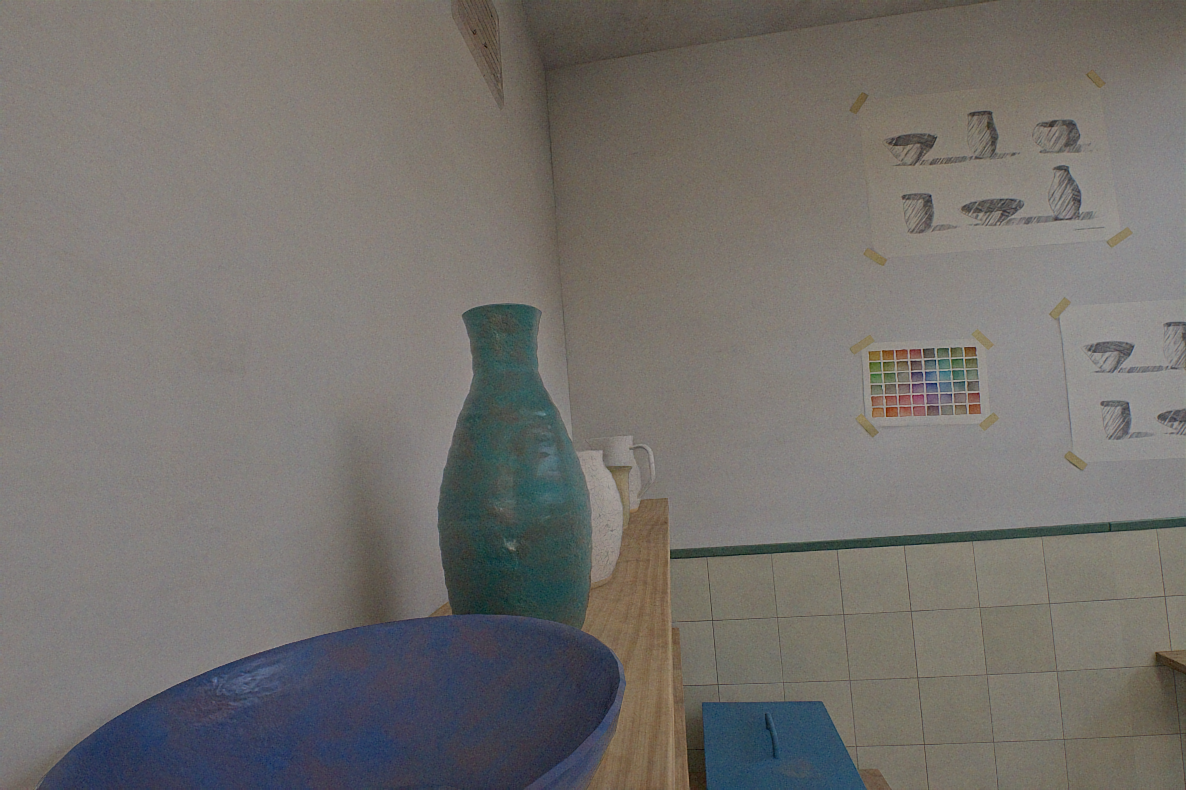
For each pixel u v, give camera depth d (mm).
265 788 204
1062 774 1152
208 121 292
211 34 298
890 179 1290
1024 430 1216
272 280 334
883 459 1254
